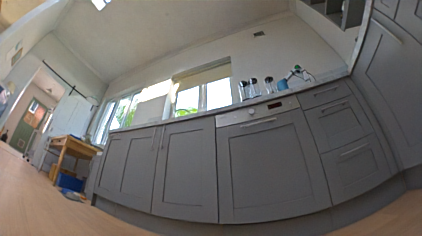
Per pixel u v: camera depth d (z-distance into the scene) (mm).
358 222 284
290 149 689
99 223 513
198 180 770
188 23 2704
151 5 2355
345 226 320
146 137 1152
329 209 424
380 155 401
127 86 3261
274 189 592
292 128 757
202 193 703
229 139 880
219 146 866
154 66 3274
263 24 2612
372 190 349
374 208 282
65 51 2622
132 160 1046
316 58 1634
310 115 745
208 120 1023
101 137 2599
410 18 192
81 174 1945
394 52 336
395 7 249
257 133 831
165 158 946
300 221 454
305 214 474
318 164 566
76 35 2563
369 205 311
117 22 2522
